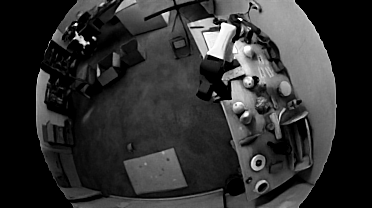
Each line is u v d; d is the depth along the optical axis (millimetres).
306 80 571
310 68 475
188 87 1764
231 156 1469
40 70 870
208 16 1980
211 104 1654
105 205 1130
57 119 1862
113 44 2361
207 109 1652
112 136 1872
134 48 1953
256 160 697
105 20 2743
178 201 1339
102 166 1813
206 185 1448
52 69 1529
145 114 1816
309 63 467
